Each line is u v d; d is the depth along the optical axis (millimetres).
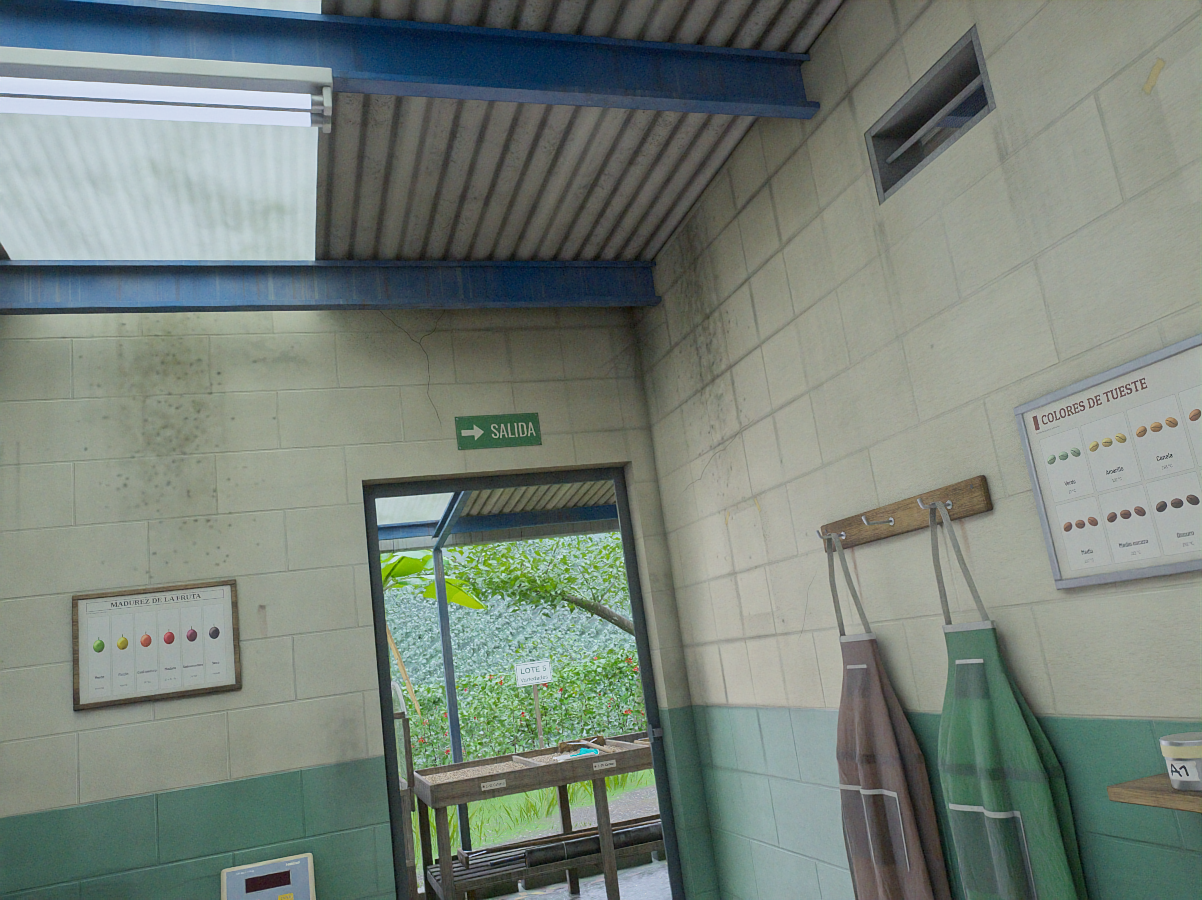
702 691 3160
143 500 2891
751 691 2817
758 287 2625
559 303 3181
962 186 1830
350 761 2884
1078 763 1644
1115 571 1532
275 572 2954
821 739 2454
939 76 1897
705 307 2956
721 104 2205
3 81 1694
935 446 1953
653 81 2207
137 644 2779
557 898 5690
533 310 3442
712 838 3156
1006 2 1694
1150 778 1440
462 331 3339
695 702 3221
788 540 2553
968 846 1797
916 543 2032
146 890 2645
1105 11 1498
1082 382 1566
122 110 1813
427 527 6275
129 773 2702
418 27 2001
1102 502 1548
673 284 3181
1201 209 1364
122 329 2996
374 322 3250
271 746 2829
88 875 2613
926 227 1938
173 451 2951
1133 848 1545
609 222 3007
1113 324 1520
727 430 2862
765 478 2654
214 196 2564
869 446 2173
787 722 2620
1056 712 1685
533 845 5548
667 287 3231
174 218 2612
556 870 4990
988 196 1766
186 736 2768
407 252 3012
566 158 2618
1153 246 1442
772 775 2723
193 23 1901
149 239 2698
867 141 2113
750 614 2793
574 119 2466
